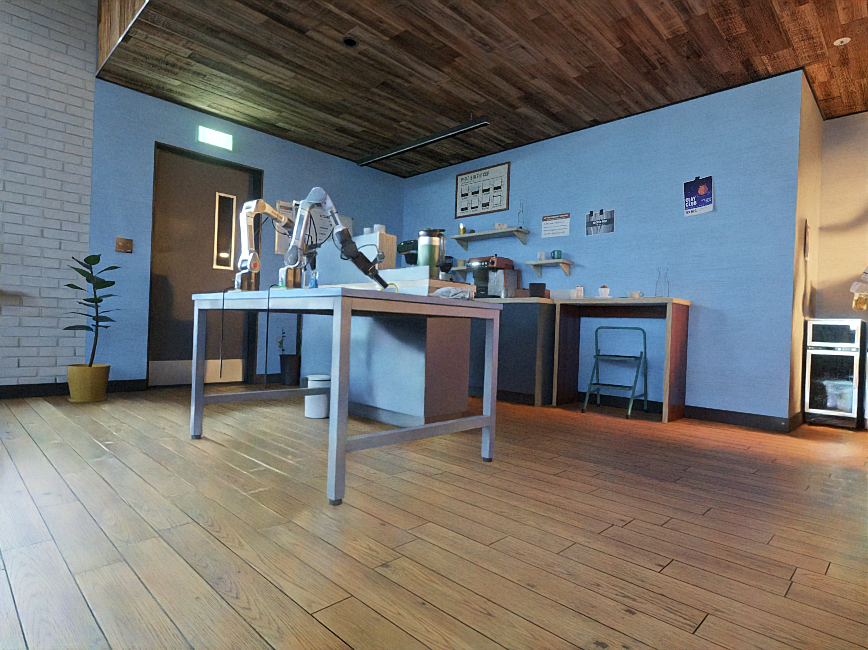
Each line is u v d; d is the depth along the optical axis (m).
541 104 4.120
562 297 4.653
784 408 3.437
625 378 4.228
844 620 1.128
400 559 1.342
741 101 3.665
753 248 3.590
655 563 1.375
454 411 3.113
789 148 3.452
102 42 3.770
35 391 3.698
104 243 3.993
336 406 1.715
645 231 4.138
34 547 1.331
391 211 6.144
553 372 4.333
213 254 4.764
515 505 1.790
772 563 1.403
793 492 2.068
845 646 1.032
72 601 1.088
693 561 1.397
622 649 0.994
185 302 4.595
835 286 4.114
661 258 4.042
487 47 3.308
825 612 1.159
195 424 2.595
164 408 3.435
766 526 1.680
